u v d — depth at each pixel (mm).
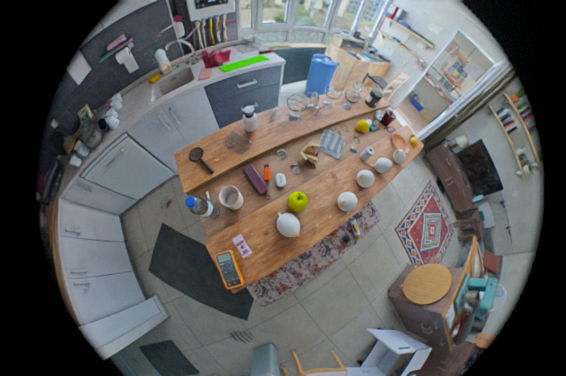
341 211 605
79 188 415
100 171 553
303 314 1100
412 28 1006
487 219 1162
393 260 1377
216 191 595
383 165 638
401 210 1606
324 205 604
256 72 873
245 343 913
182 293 992
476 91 595
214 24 769
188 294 1000
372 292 1231
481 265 658
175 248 1128
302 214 579
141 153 787
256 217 551
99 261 516
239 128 675
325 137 752
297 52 1434
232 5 557
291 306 1119
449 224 1673
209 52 863
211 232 537
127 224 1075
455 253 1515
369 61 1527
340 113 811
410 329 922
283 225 480
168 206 1248
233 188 544
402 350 542
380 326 1083
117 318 351
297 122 733
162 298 917
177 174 1353
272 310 1084
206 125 1049
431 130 1404
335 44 1523
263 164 666
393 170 728
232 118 1162
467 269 623
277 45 1235
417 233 1525
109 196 761
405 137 859
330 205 607
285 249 526
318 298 1171
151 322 618
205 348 807
